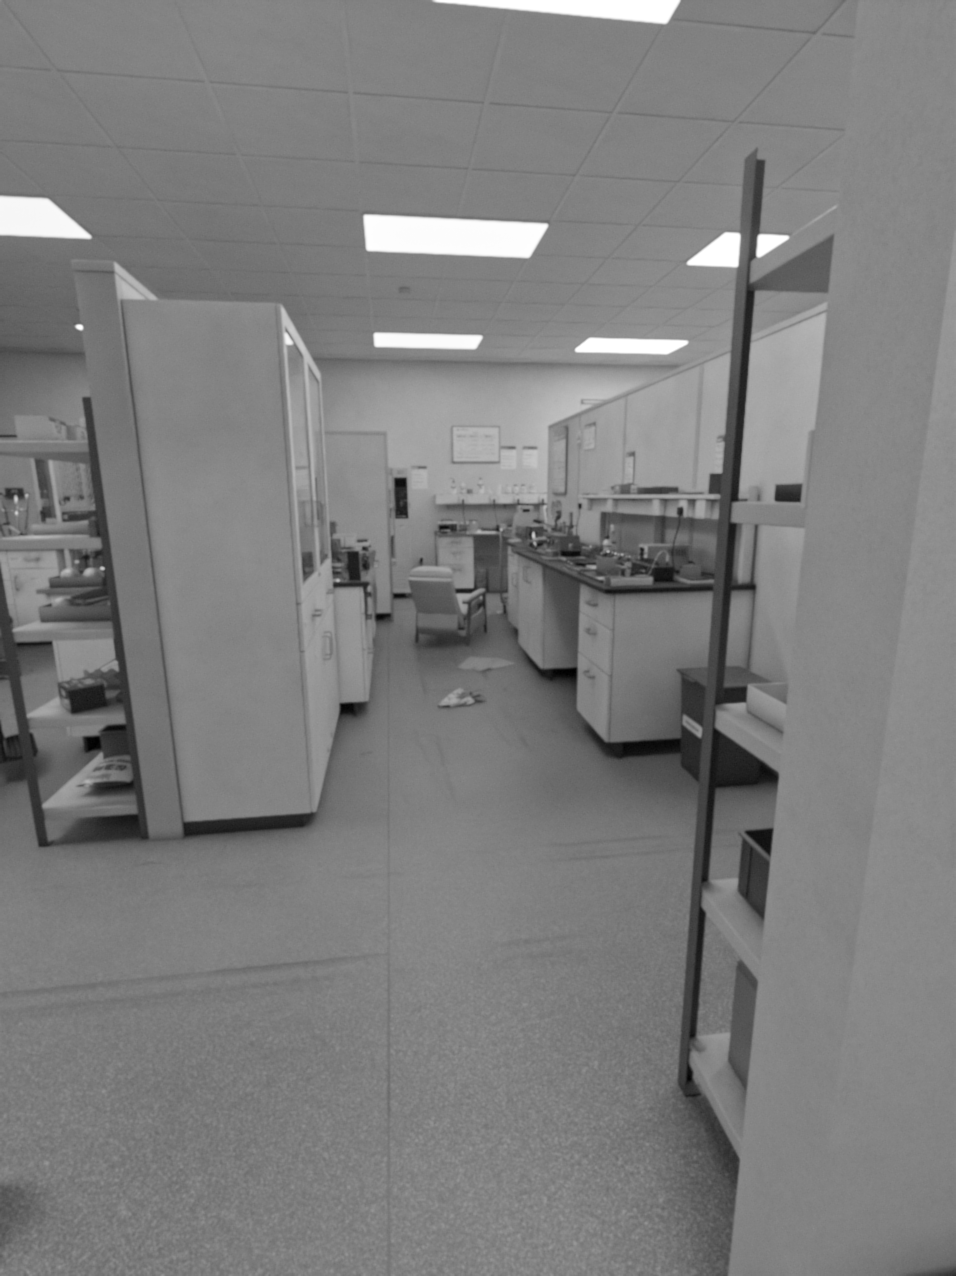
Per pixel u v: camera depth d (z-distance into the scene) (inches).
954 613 22.84
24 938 74.72
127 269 194.59
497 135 123.60
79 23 93.64
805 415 104.25
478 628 229.22
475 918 77.66
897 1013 26.56
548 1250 43.48
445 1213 45.77
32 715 92.12
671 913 78.32
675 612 119.26
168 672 91.45
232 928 76.19
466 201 151.25
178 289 213.64
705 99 112.80
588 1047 59.43
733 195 149.22
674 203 153.10
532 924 76.50
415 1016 63.11
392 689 169.85
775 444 112.58
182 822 96.37
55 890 83.83
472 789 111.74
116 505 85.07
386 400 330.46
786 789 29.66
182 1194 47.15
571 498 239.39
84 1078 56.63
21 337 275.66
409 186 143.71
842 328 24.94
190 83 107.15
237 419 85.59
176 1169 48.91
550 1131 51.61
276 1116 53.03
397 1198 46.77
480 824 99.84
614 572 129.15
